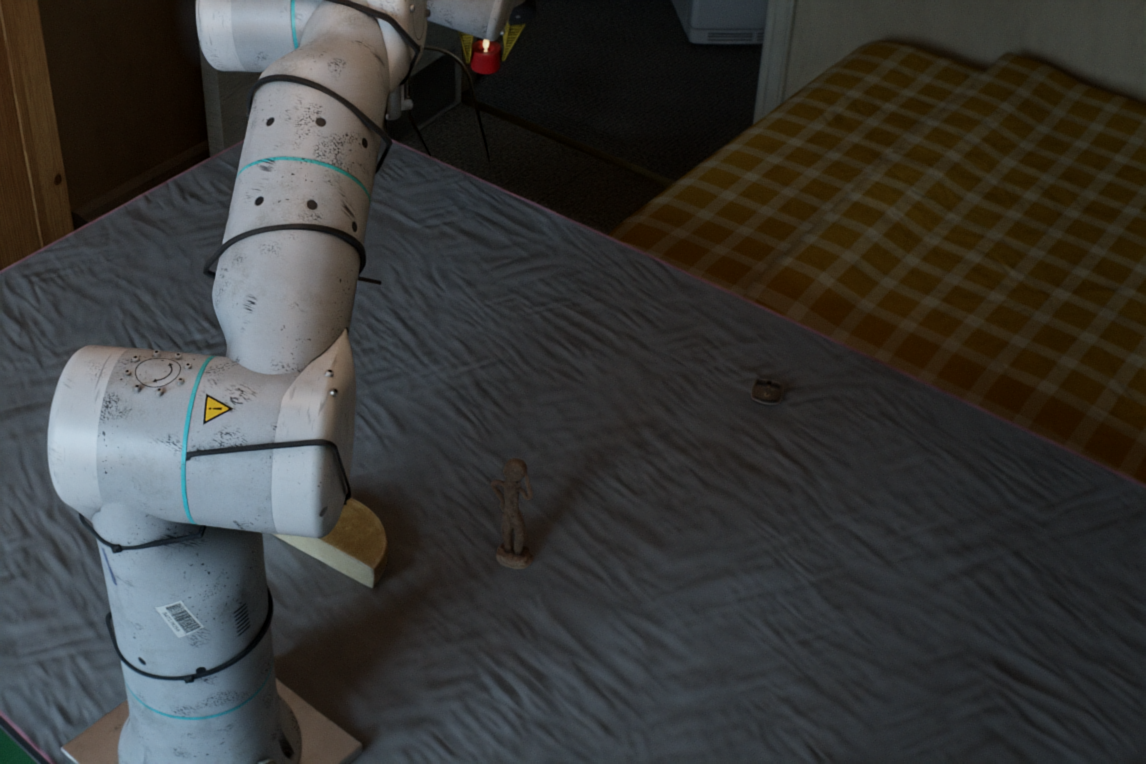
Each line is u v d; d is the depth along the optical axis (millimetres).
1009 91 2332
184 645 1104
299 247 1059
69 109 3074
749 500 1480
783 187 2238
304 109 1109
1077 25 2407
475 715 1295
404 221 1943
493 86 3743
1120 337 1831
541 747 1260
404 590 1424
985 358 1826
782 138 2356
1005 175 2159
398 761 1262
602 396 1630
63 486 1035
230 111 3011
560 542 1457
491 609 1394
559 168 3405
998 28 2525
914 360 1844
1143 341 1820
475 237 1901
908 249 2024
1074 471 1464
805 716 1256
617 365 1671
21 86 2220
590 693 1302
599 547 1447
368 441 1602
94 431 1015
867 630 1327
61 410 1024
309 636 1386
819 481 1492
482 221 1929
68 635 1409
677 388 1630
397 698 1318
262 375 1017
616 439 1572
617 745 1253
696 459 1536
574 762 1244
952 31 2598
